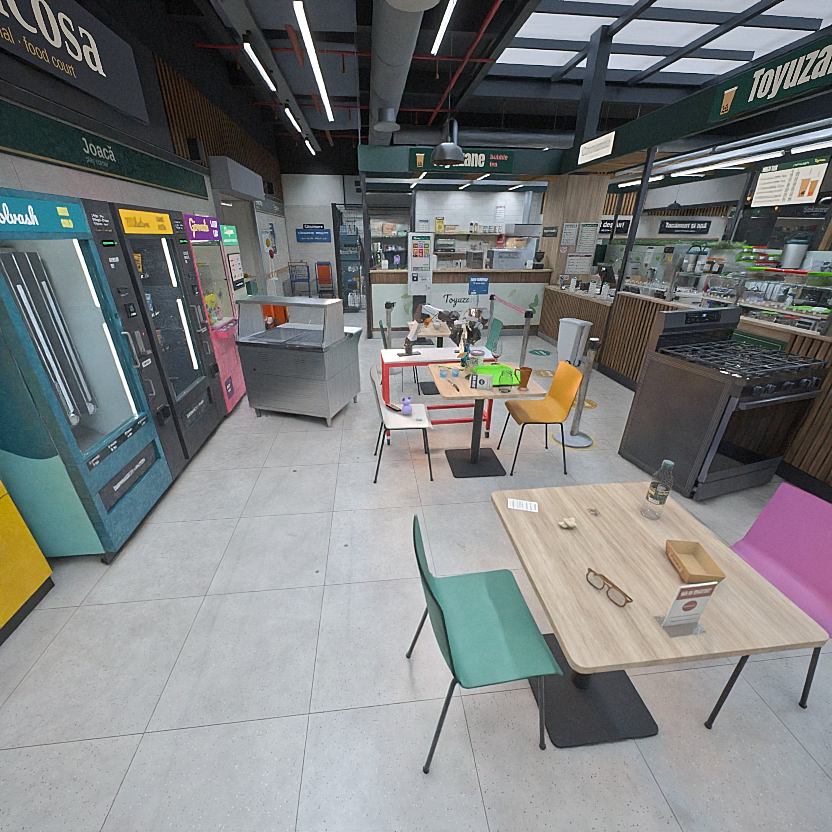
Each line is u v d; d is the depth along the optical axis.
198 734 1.396
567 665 1.612
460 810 1.215
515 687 1.547
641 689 1.543
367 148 5.551
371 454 3.196
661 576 1.141
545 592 1.088
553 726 1.411
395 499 2.651
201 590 1.963
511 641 1.257
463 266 8.816
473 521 2.449
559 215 6.325
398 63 4.180
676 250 6.596
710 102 3.353
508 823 1.188
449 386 2.583
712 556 1.214
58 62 2.816
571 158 5.617
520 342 6.627
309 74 5.670
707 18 5.254
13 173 2.492
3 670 1.598
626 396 4.394
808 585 1.398
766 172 5.326
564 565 1.178
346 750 1.355
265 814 1.204
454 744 1.373
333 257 11.451
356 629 1.772
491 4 4.855
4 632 1.711
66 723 1.426
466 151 5.655
